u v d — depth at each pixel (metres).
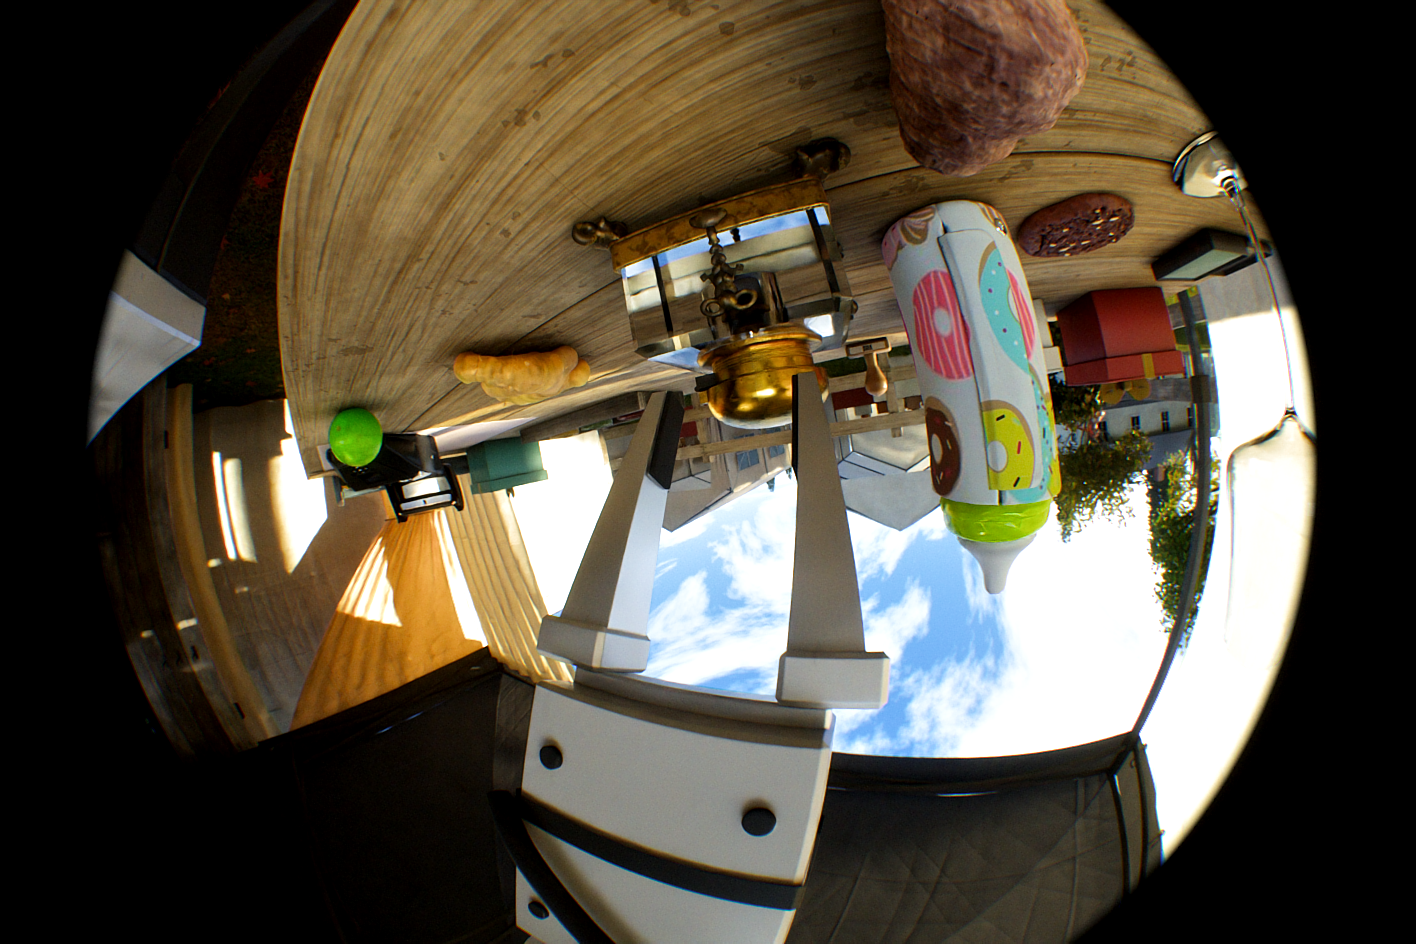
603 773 0.059
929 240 0.131
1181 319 0.716
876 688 0.058
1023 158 0.077
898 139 0.084
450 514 1.701
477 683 1.788
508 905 0.601
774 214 0.107
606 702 0.068
